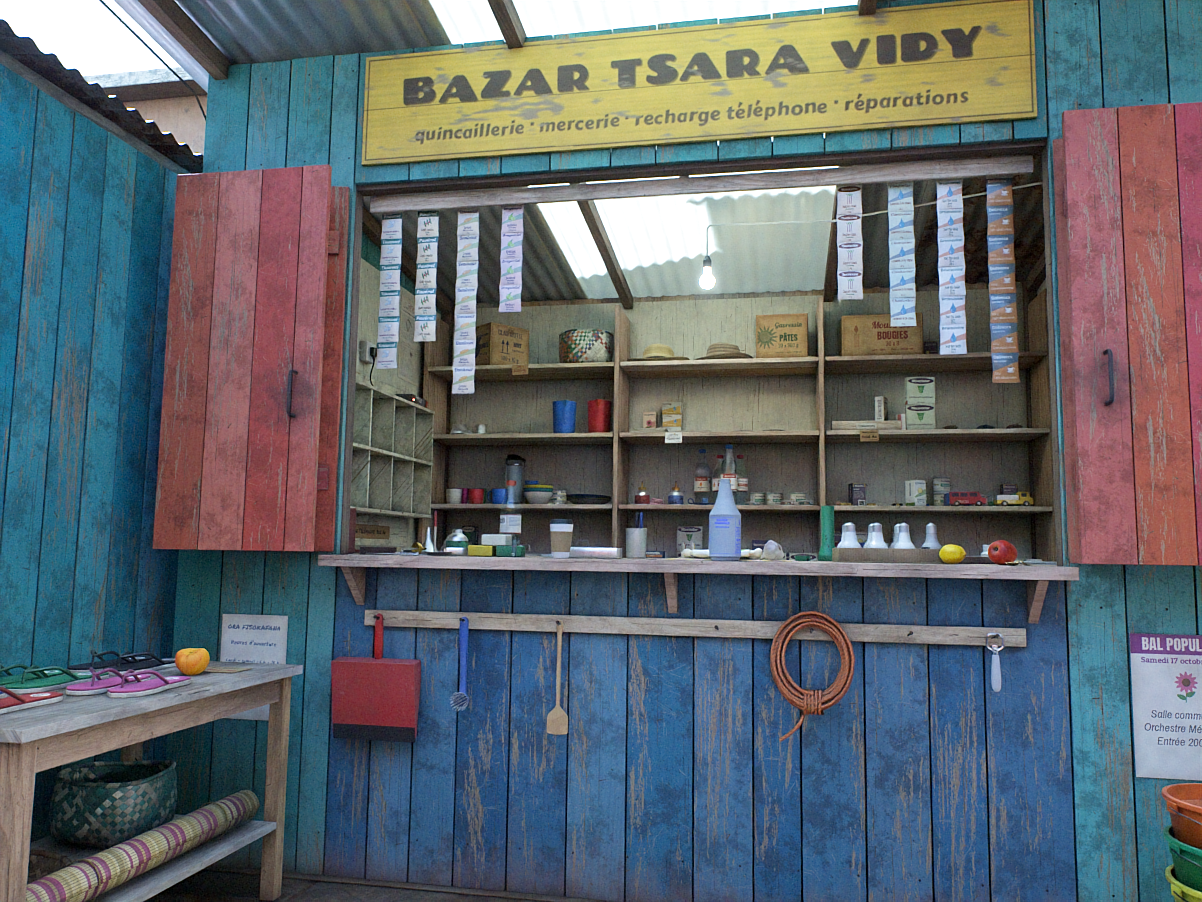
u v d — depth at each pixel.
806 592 2.395
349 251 2.753
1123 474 2.106
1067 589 2.274
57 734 1.651
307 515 2.485
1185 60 2.352
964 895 2.247
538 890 2.446
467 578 2.574
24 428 2.324
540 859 2.454
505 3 2.525
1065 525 2.290
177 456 2.582
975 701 2.288
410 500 4.140
